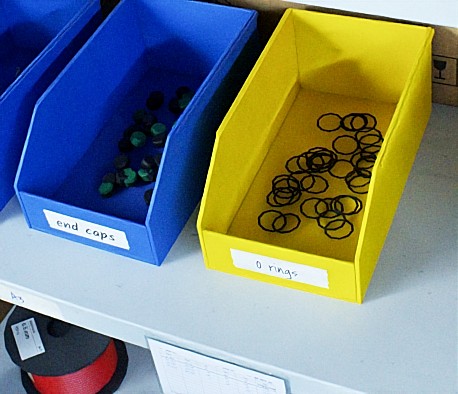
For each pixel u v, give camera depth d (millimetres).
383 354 661
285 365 665
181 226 775
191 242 766
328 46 846
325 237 747
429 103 832
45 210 771
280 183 798
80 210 750
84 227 761
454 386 632
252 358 673
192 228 777
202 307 714
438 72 833
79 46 884
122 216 792
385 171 706
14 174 828
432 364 648
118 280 745
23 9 954
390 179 726
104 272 753
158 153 822
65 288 744
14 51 990
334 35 836
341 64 852
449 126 829
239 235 760
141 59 926
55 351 1038
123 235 744
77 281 749
